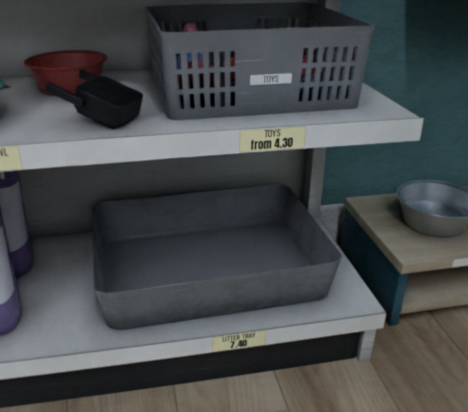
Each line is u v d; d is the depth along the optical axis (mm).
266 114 742
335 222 1283
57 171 1054
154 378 899
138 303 822
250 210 1141
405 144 1224
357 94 757
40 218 1095
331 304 912
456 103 1198
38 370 799
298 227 1069
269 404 878
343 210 1271
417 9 1074
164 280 970
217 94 712
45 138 659
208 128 690
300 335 870
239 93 718
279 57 703
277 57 702
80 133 674
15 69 946
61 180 1064
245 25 933
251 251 1057
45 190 1068
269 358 930
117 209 1072
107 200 1106
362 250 1148
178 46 667
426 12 1081
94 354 805
